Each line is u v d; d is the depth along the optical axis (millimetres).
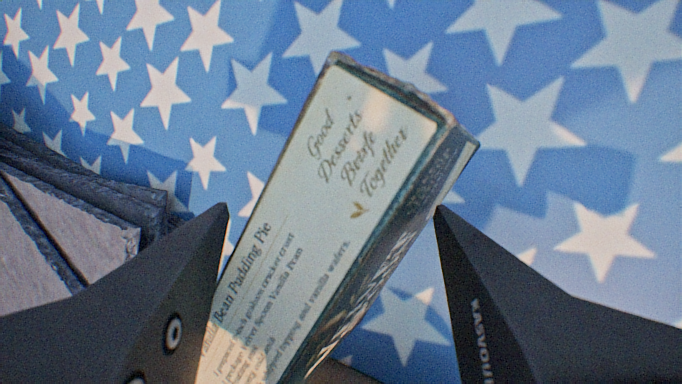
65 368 51
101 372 51
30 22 266
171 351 68
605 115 130
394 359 175
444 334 164
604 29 128
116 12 227
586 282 139
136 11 220
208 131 207
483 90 146
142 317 60
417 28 154
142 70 223
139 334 57
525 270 77
